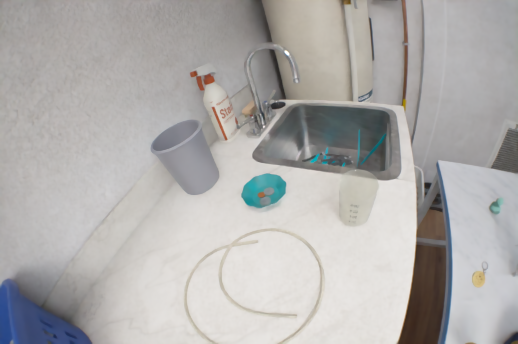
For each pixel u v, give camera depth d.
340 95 0.763
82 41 0.276
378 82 1.038
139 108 0.458
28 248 0.222
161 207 0.518
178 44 0.511
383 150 0.668
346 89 0.744
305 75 0.757
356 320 0.224
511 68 0.436
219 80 0.698
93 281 0.356
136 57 0.411
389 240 0.303
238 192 0.492
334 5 0.525
